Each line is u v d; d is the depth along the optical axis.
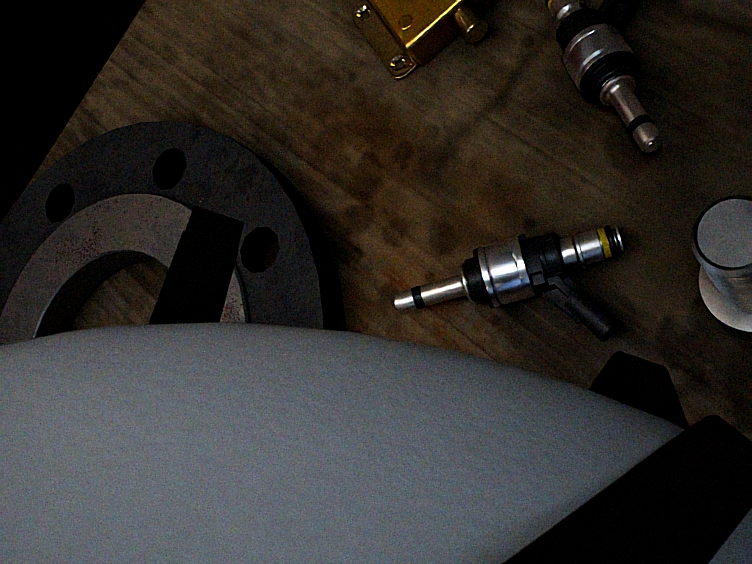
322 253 0.337
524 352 0.299
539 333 0.298
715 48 0.290
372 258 0.335
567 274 0.288
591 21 0.294
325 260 0.337
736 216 0.213
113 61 0.427
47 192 0.406
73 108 0.738
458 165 0.326
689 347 0.274
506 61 0.326
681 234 0.283
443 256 0.321
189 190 0.365
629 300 0.286
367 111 0.350
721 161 0.282
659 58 0.298
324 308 0.324
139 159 0.382
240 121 0.380
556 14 0.307
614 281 0.290
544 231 0.305
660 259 0.284
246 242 0.347
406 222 0.331
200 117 0.392
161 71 0.410
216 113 0.388
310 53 0.370
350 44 0.361
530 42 0.323
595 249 0.284
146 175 0.378
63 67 0.755
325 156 0.355
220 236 0.068
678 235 0.283
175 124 0.376
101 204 0.384
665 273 0.283
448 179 0.327
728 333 0.270
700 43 0.293
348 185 0.347
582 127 0.306
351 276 0.338
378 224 0.337
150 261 0.388
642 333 0.282
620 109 0.282
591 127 0.305
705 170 0.283
